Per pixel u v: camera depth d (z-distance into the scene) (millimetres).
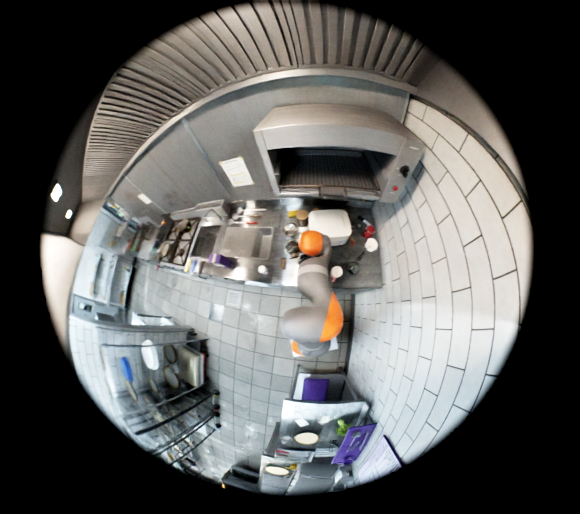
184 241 1506
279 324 1752
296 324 402
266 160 487
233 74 267
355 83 319
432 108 167
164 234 1628
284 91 436
